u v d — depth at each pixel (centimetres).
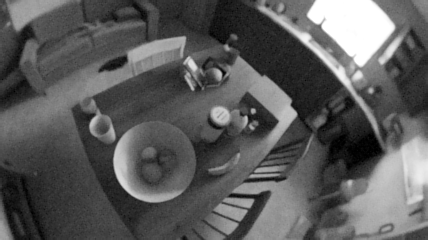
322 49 159.0
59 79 130.5
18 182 66.4
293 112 93.2
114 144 57.7
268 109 77.6
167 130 59.4
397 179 57.2
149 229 45.3
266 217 124.6
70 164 106.1
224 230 112.6
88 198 98.1
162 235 45.2
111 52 164.6
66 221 80.2
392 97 99.5
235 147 70.2
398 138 81.1
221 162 65.1
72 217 84.4
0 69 73.8
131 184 47.5
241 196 68.2
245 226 46.3
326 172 158.8
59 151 107.4
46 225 69.0
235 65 101.8
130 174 50.2
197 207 53.5
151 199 44.6
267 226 120.0
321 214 134.2
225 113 57.2
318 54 134.2
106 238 86.2
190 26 252.8
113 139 56.9
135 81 75.9
